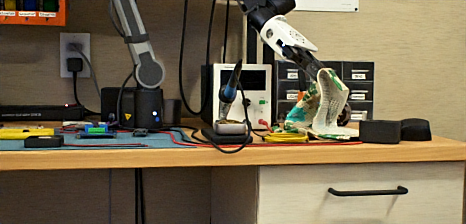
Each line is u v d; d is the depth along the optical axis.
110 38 1.579
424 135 1.161
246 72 1.294
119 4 1.205
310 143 1.095
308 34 1.688
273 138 1.107
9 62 1.533
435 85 1.779
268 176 1.062
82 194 1.594
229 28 1.641
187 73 1.627
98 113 1.525
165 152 1.000
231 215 1.323
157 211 1.638
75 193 1.590
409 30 1.750
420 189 1.124
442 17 1.768
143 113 1.231
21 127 1.225
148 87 1.219
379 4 1.725
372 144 1.106
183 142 1.085
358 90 1.652
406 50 1.752
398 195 1.116
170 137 1.158
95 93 1.582
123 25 1.215
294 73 1.506
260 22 1.282
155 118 1.238
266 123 1.254
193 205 1.658
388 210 1.114
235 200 1.275
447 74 1.785
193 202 1.657
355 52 1.721
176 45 1.616
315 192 1.082
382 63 1.740
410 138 1.164
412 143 1.128
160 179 1.634
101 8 1.569
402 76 1.756
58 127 1.336
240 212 1.220
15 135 1.087
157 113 1.240
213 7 1.347
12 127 1.223
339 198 1.093
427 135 1.162
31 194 1.568
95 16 1.567
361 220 1.105
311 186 1.080
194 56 1.628
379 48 1.735
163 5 1.601
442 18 1.768
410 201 1.122
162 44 1.608
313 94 1.223
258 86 1.302
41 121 1.471
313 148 1.052
